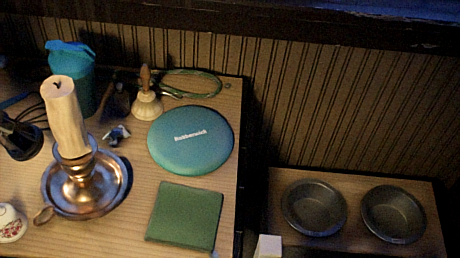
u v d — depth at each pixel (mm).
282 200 1607
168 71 1398
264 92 1546
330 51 1397
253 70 1473
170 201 1159
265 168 1868
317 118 1626
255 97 1564
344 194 1643
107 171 1186
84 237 1103
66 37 1415
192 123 1281
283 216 1578
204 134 1263
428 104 1543
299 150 1767
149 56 1454
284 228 1554
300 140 1722
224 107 1351
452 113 1569
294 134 1699
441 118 1590
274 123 1659
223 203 1179
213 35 1377
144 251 1094
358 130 1662
